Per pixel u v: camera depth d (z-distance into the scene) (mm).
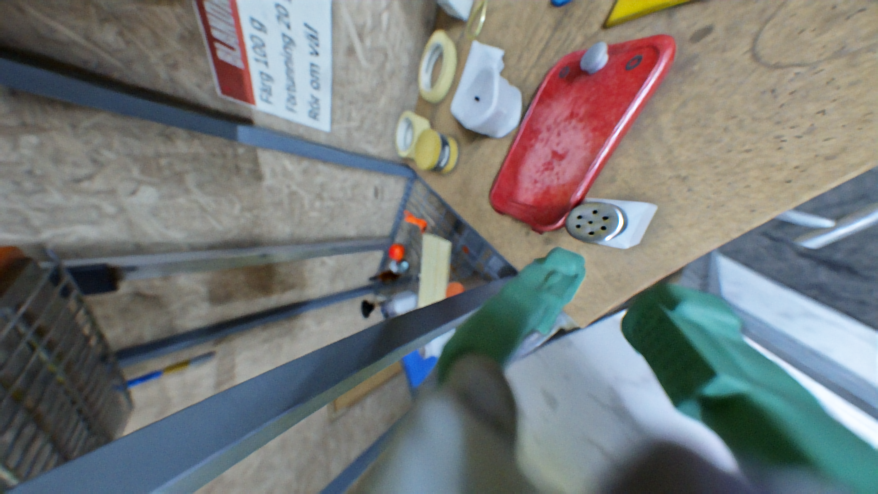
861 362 625
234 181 483
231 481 1013
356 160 540
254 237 574
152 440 125
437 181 512
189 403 852
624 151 260
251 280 650
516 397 54
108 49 352
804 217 262
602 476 343
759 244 771
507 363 69
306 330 936
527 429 418
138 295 548
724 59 222
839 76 194
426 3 474
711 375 74
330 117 490
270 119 448
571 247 299
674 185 237
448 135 475
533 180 317
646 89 239
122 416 449
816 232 259
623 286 265
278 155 487
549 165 301
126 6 341
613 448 328
